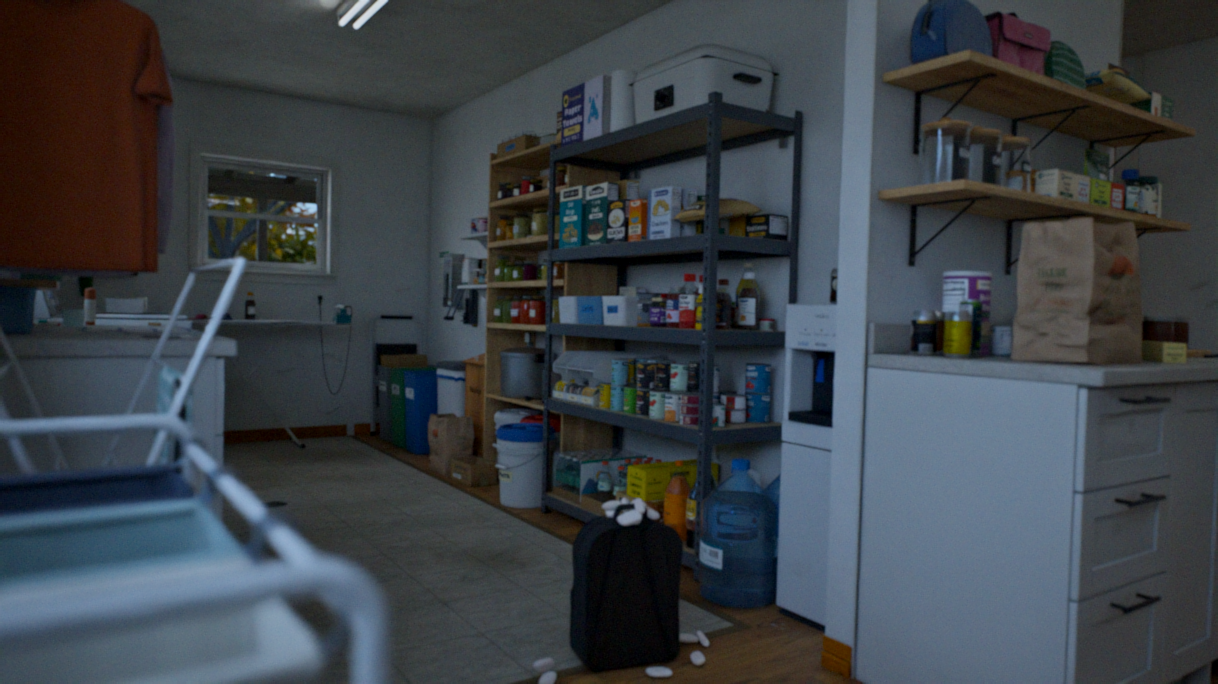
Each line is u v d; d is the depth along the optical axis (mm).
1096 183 2450
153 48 1857
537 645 2413
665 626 2291
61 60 1762
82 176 1793
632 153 3924
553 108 4899
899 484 2130
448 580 2972
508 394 4662
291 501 4108
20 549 824
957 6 2071
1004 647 1889
